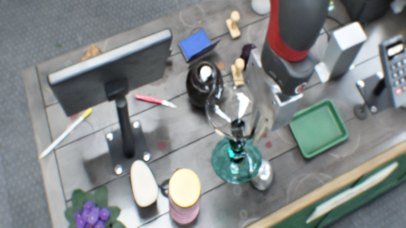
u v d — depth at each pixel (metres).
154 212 1.212
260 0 1.479
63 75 0.890
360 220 2.217
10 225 2.070
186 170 1.130
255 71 0.823
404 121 1.398
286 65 0.715
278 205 1.249
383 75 1.323
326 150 1.333
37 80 1.354
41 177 2.178
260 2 1.486
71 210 1.067
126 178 1.246
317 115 1.378
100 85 1.023
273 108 0.790
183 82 1.392
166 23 1.483
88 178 1.238
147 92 1.367
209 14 1.514
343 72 1.451
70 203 1.204
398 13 1.584
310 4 0.636
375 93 1.418
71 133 1.289
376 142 1.358
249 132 0.957
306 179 1.289
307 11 0.642
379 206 2.256
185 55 1.420
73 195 1.094
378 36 1.533
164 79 1.391
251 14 1.528
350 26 1.346
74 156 1.261
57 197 1.208
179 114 1.344
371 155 1.338
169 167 1.270
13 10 2.580
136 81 1.130
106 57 0.915
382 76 1.368
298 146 1.332
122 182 1.241
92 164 1.256
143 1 2.685
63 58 1.394
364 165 1.322
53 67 1.378
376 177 1.634
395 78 1.295
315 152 1.303
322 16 0.658
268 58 0.742
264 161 1.253
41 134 1.281
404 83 1.305
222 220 1.218
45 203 2.126
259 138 0.924
